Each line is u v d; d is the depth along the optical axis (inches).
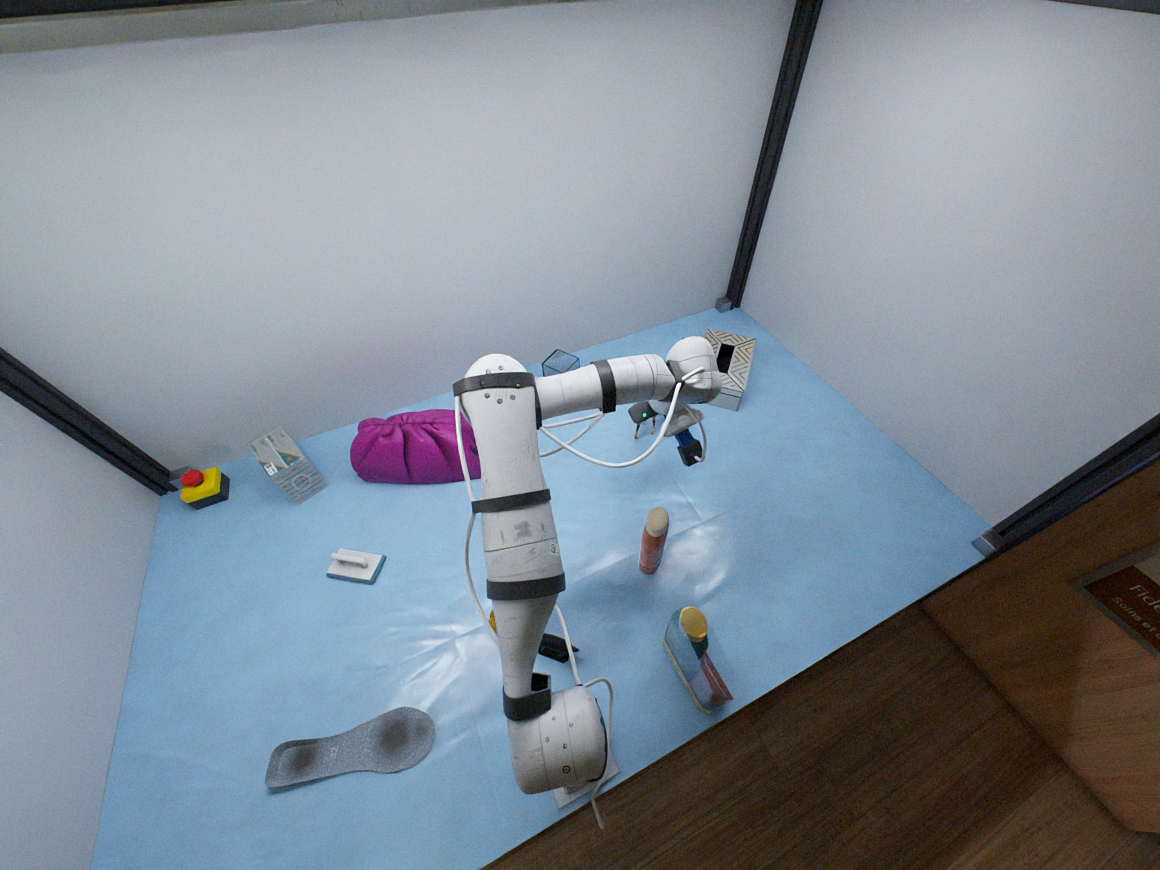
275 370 40.24
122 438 38.34
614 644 33.43
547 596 20.15
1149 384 27.16
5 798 23.60
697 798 53.16
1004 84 28.47
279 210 32.13
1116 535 42.22
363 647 33.58
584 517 40.27
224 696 31.66
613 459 44.34
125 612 34.40
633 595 35.74
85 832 26.55
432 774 28.66
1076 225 27.68
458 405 21.84
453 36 29.60
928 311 37.65
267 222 32.32
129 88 25.22
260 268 34.16
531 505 20.67
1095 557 44.37
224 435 42.53
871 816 51.87
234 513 41.13
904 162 35.38
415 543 38.92
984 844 50.21
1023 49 27.15
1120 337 27.61
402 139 32.33
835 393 49.62
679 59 36.58
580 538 38.97
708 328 52.34
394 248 37.33
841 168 40.31
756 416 47.64
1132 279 26.31
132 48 24.29
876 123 36.28
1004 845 50.13
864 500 40.92
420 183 34.79
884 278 40.18
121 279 31.01
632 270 49.78
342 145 31.09
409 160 33.42
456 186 36.05
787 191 46.55
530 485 20.91
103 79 24.60
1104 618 45.48
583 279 47.78
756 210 49.41
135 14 12.76
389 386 46.68
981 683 60.31
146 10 13.16
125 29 12.84
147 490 41.14
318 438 46.69
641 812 52.43
